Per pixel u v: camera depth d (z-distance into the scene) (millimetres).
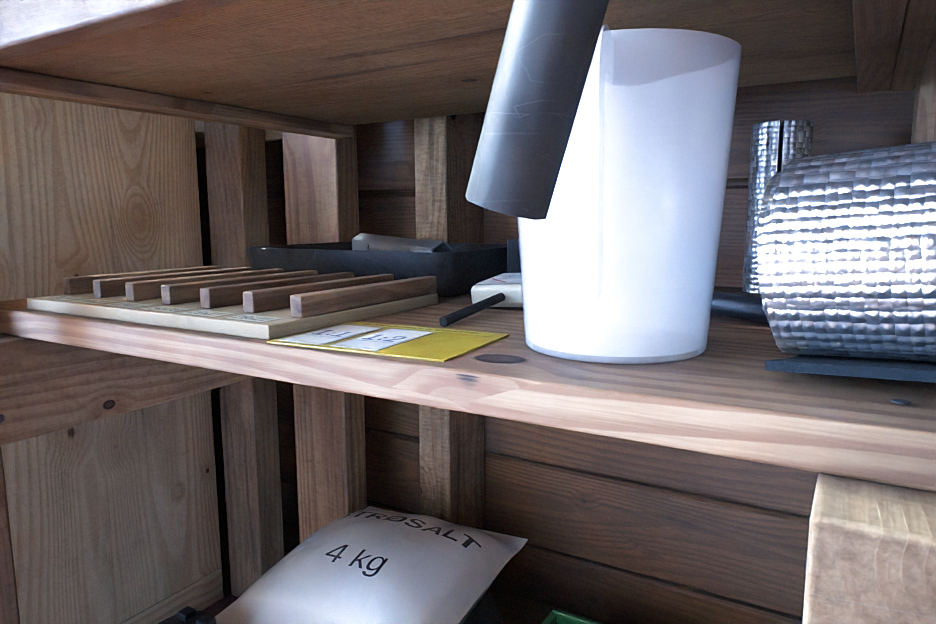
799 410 241
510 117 177
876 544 195
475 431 929
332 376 349
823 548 203
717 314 456
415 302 510
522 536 943
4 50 403
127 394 586
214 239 960
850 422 228
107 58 450
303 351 358
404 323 443
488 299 475
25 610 784
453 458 881
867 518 201
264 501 994
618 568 883
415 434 1019
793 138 566
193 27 378
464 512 917
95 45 416
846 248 258
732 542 792
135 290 496
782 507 758
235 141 913
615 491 861
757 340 376
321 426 903
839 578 201
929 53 515
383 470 1062
